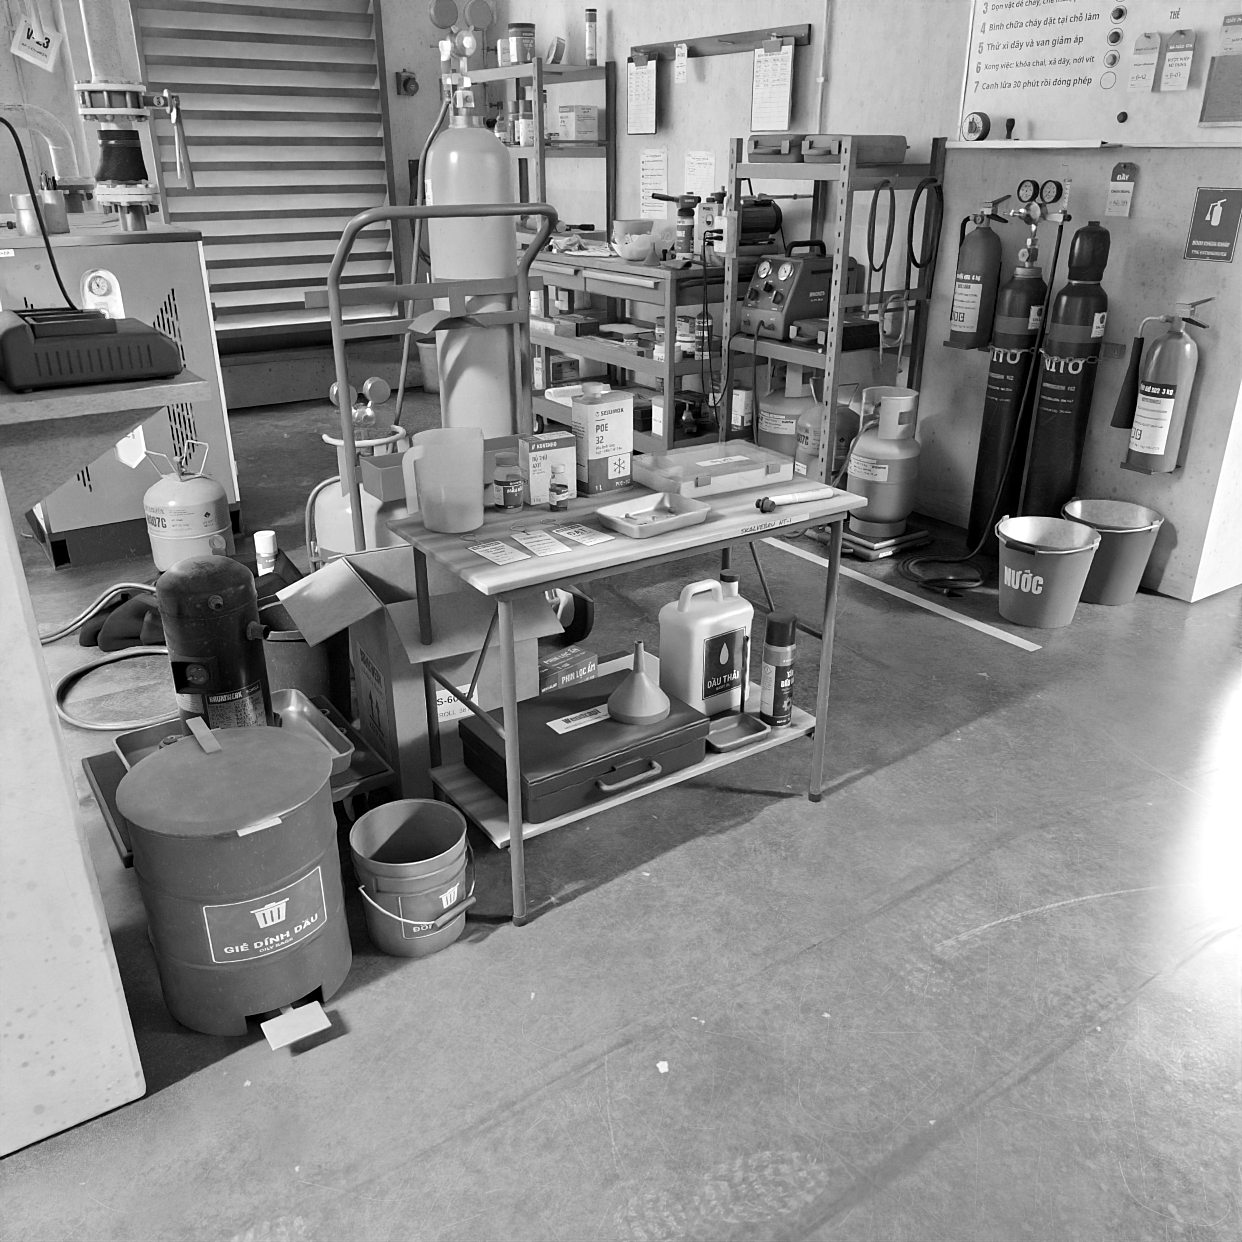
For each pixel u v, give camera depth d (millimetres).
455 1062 1625
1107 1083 1587
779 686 2177
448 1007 1729
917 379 3928
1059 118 3264
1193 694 2727
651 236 4279
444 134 2597
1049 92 3272
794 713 2278
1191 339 3027
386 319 5943
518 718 2060
